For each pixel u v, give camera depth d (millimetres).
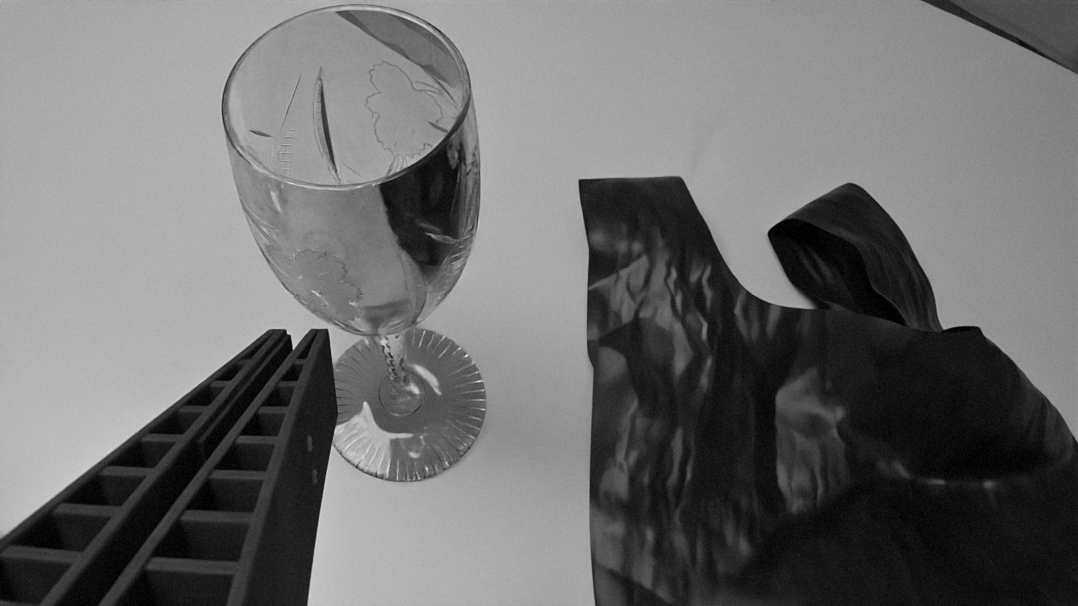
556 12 487
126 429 345
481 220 412
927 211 442
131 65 442
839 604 293
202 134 423
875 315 406
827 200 409
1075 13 485
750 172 442
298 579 115
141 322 370
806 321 379
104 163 409
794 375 378
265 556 95
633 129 448
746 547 343
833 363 374
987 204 449
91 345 362
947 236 435
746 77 476
